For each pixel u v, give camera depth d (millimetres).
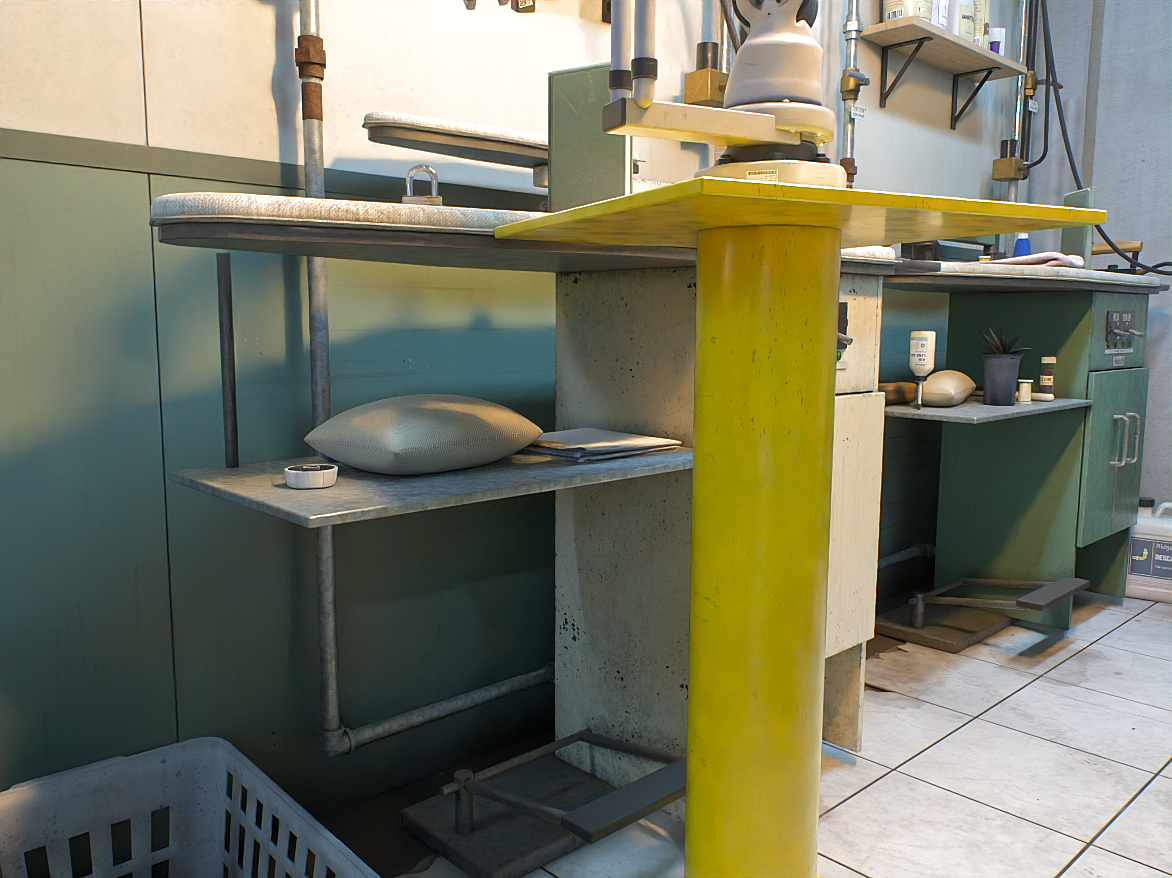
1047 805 1570
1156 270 2522
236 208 924
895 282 1893
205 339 1317
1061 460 2348
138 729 1305
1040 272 2037
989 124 2891
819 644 949
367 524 1523
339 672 1514
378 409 1119
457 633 1670
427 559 1611
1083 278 2137
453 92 1557
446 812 1477
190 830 1238
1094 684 2096
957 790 1618
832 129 900
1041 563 2404
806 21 904
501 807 1493
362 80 1442
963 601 2282
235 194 927
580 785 1565
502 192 1642
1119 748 1782
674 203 715
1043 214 806
